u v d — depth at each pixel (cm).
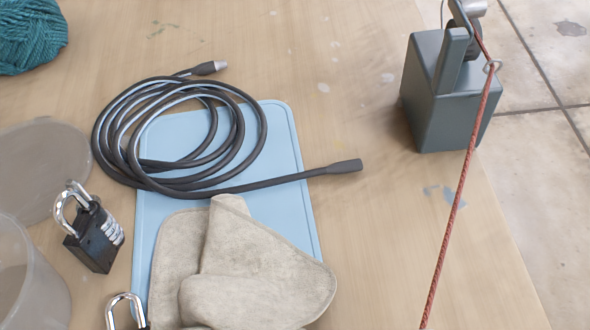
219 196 36.0
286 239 35.2
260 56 49.3
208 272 34.2
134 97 45.6
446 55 31.3
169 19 53.9
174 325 32.1
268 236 34.8
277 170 40.2
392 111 43.8
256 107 43.8
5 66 47.6
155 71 48.7
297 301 32.1
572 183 142.5
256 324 28.5
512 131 155.5
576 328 117.3
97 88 47.6
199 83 45.5
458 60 31.7
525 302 32.7
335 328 32.2
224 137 42.7
